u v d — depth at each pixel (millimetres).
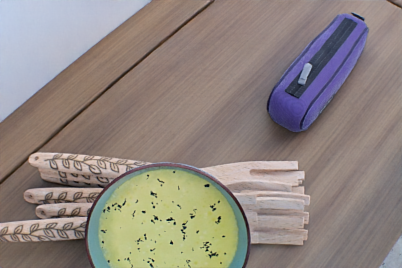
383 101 722
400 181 653
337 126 699
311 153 676
